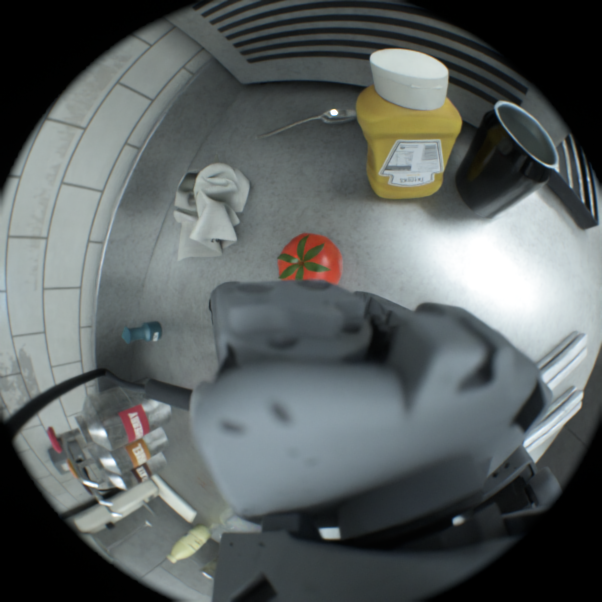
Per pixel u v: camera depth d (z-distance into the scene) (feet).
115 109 0.362
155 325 0.980
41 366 0.493
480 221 0.508
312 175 0.695
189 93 0.572
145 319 1.076
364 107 0.279
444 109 0.204
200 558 0.965
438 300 0.585
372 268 0.652
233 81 0.687
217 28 0.235
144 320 1.082
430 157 0.358
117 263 0.829
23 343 0.358
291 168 0.720
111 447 0.602
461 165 0.425
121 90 0.304
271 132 0.728
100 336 0.870
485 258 0.514
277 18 0.206
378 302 0.278
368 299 0.308
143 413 0.855
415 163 0.392
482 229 0.508
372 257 0.649
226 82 0.664
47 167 0.235
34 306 0.423
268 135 0.736
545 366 0.384
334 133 0.652
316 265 0.560
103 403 0.678
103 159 0.497
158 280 1.006
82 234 0.602
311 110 0.672
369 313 0.312
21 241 0.257
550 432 0.293
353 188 0.651
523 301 0.461
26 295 0.359
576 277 0.315
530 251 0.432
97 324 0.829
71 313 0.683
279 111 0.721
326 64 0.455
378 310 0.273
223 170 0.666
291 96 0.695
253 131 0.770
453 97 0.337
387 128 0.287
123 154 0.577
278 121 0.726
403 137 0.305
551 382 0.330
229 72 0.616
